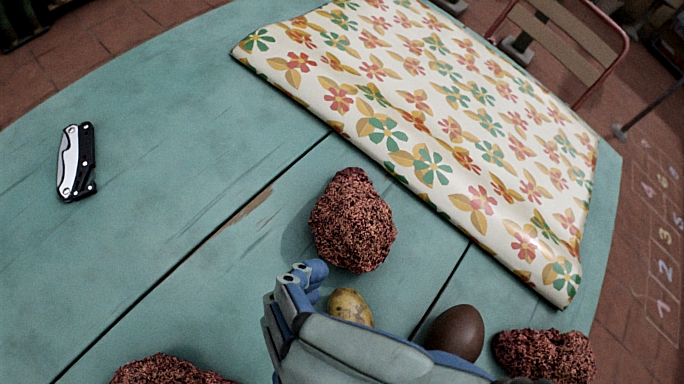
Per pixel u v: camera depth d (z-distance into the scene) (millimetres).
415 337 343
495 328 367
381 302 353
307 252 361
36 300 262
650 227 1687
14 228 286
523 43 2024
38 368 235
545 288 390
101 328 271
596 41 854
